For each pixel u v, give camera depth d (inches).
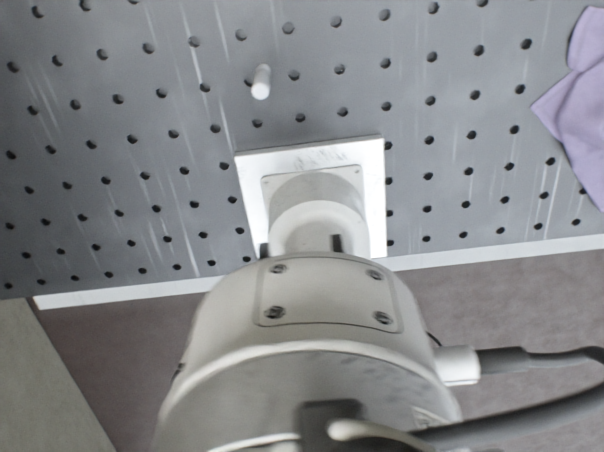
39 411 66.80
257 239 26.10
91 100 22.15
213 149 23.65
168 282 28.64
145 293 29.11
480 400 81.57
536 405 3.28
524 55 21.30
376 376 3.88
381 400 3.70
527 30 20.70
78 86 21.77
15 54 20.93
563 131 22.92
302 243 20.48
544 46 21.09
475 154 24.03
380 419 3.55
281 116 22.73
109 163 23.99
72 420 74.69
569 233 26.91
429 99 22.86
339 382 3.74
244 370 3.96
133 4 19.87
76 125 22.83
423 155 24.01
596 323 71.38
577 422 85.67
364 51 21.09
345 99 22.31
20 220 25.83
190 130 23.06
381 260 27.95
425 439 3.12
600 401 3.37
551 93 22.26
